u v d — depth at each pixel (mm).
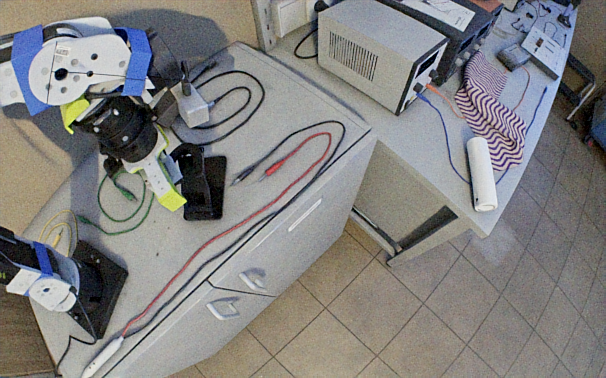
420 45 440
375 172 808
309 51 663
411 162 535
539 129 564
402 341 1103
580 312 1041
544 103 599
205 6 463
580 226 1223
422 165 532
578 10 1009
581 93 1415
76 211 453
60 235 436
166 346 434
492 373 1003
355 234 1285
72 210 454
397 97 523
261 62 559
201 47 543
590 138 1321
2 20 177
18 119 309
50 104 145
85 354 355
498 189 508
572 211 1261
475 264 1202
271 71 546
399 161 556
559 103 1582
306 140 475
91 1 284
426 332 1109
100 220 443
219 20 518
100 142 250
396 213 890
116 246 424
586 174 1348
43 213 456
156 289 397
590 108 1459
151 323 378
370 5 494
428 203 698
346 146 472
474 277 1180
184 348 552
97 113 195
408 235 933
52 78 133
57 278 274
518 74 639
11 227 408
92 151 503
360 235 1282
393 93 523
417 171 530
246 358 1105
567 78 1498
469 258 1215
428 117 575
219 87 537
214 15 498
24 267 220
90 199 460
